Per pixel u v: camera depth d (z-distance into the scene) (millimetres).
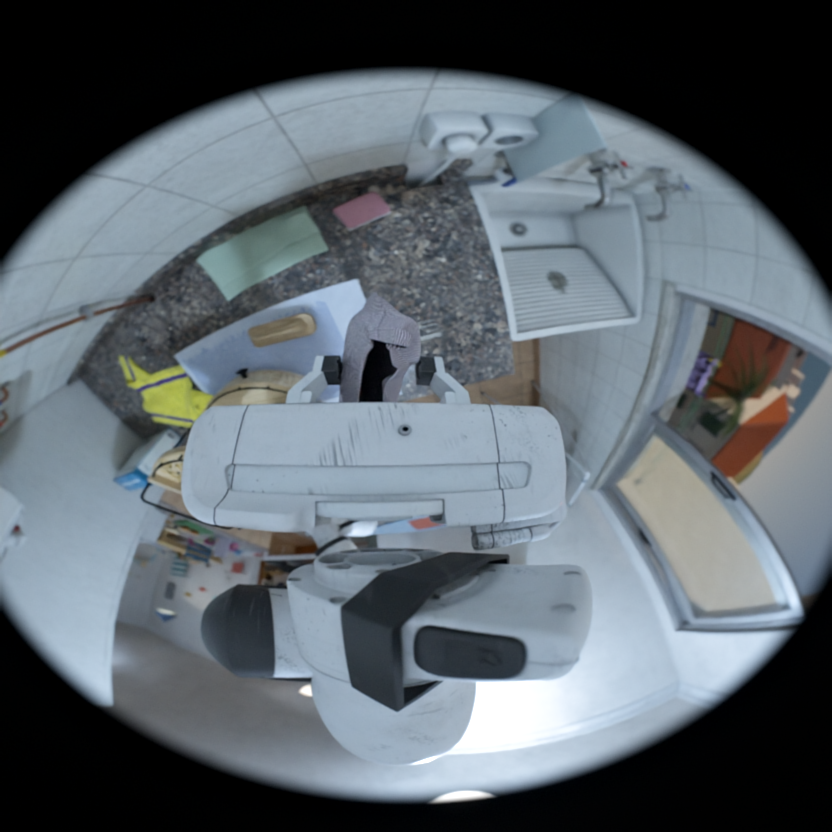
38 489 186
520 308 585
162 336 393
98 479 407
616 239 373
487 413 120
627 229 307
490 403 1822
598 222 372
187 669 830
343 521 691
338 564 89
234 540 1442
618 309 538
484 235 336
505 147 95
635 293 468
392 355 129
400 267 390
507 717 382
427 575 69
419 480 106
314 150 93
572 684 453
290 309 429
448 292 442
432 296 447
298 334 443
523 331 589
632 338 634
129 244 108
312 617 60
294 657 88
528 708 403
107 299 193
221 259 301
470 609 52
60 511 237
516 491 105
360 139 87
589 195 234
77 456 348
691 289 289
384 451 107
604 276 528
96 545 308
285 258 337
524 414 123
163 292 311
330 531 631
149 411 530
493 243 387
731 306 199
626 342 675
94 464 406
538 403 1782
